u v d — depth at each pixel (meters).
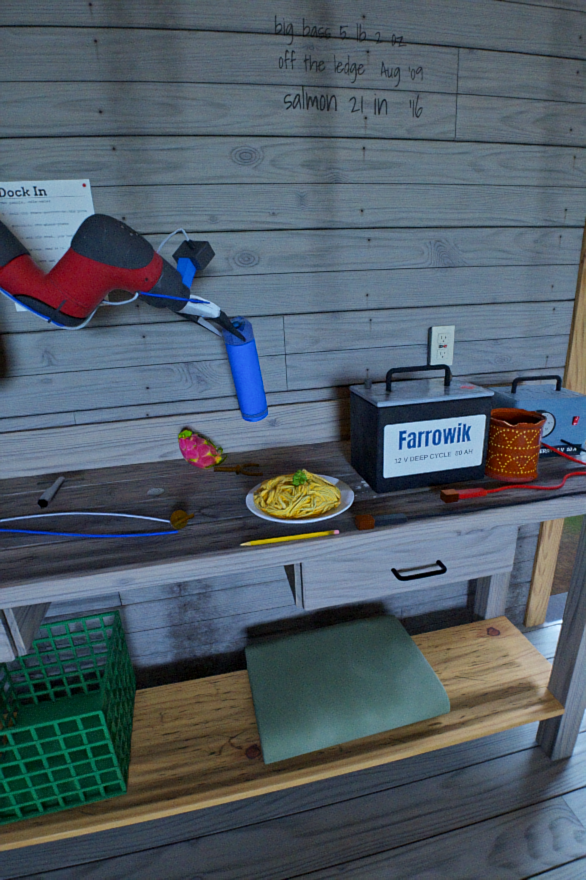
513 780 1.171
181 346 1.124
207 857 1.038
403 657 1.224
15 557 0.745
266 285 1.119
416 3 0.982
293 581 0.843
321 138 1.037
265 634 1.480
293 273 1.123
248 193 1.042
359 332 1.208
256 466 1.087
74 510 0.915
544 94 1.104
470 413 0.895
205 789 0.993
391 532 0.774
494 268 1.229
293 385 1.218
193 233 1.050
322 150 1.044
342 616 1.519
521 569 1.627
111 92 0.922
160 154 0.979
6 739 1.126
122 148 0.960
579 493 0.861
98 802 0.972
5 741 1.121
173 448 1.164
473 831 1.060
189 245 0.798
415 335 1.245
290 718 1.065
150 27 0.903
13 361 1.052
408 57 1.016
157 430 1.140
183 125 0.970
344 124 1.036
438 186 1.126
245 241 1.075
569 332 1.346
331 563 0.799
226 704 1.211
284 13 0.938
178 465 1.132
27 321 1.031
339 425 1.241
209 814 1.132
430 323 1.243
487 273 1.230
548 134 1.139
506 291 1.259
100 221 0.636
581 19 1.062
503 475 0.941
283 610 1.458
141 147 0.967
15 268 0.655
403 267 1.176
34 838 0.902
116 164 0.967
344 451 1.171
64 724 1.159
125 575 0.694
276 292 1.129
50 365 1.073
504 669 1.272
